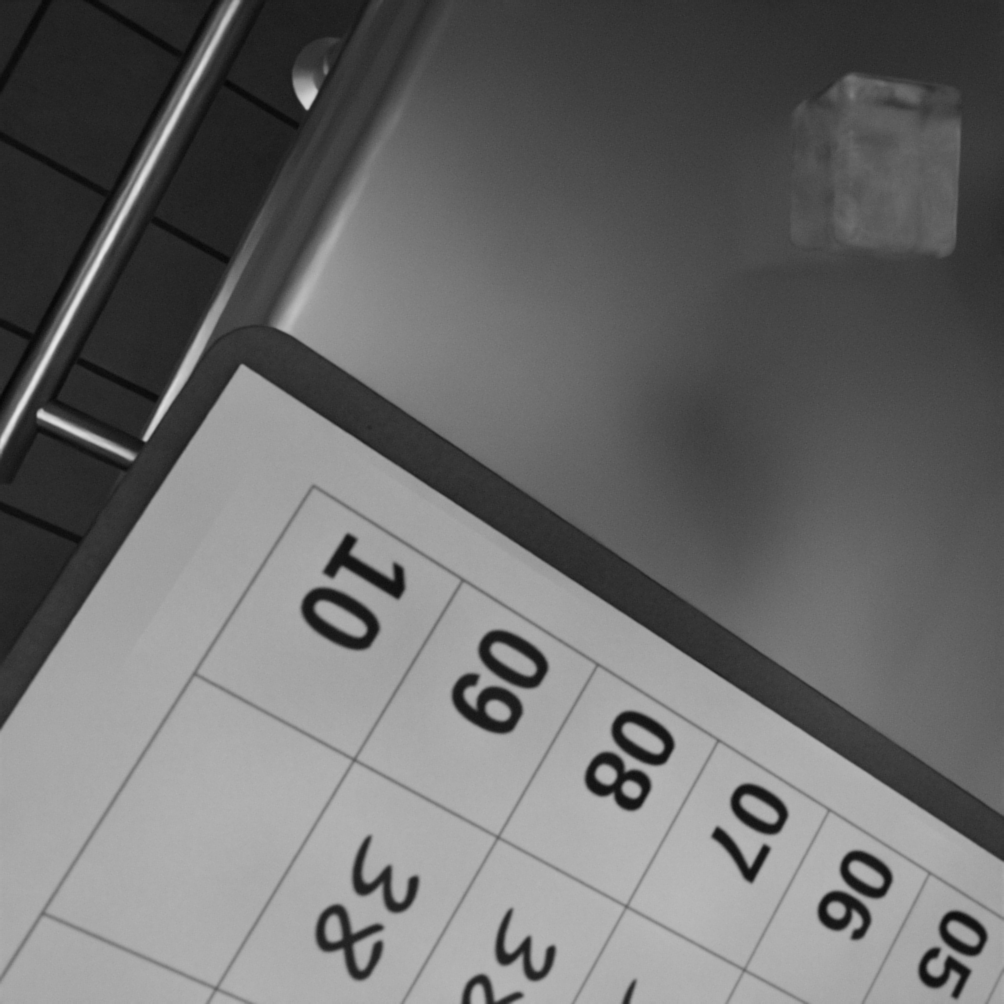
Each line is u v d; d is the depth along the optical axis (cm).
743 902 22.0
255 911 18.6
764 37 21.7
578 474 20.9
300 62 107.1
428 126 19.5
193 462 18.0
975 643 24.5
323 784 18.9
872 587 23.5
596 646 20.5
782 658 22.8
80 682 17.6
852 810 22.8
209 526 18.1
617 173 20.8
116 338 103.2
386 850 19.3
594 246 20.7
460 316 19.9
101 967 17.8
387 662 19.1
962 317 23.9
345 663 18.9
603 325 20.9
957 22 23.4
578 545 20.6
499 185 20.0
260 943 18.7
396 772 19.3
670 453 21.6
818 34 22.2
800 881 22.5
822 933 22.8
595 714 20.6
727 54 21.5
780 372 22.3
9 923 17.3
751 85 21.7
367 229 19.2
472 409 20.1
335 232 19.0
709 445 21.9
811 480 22.7
